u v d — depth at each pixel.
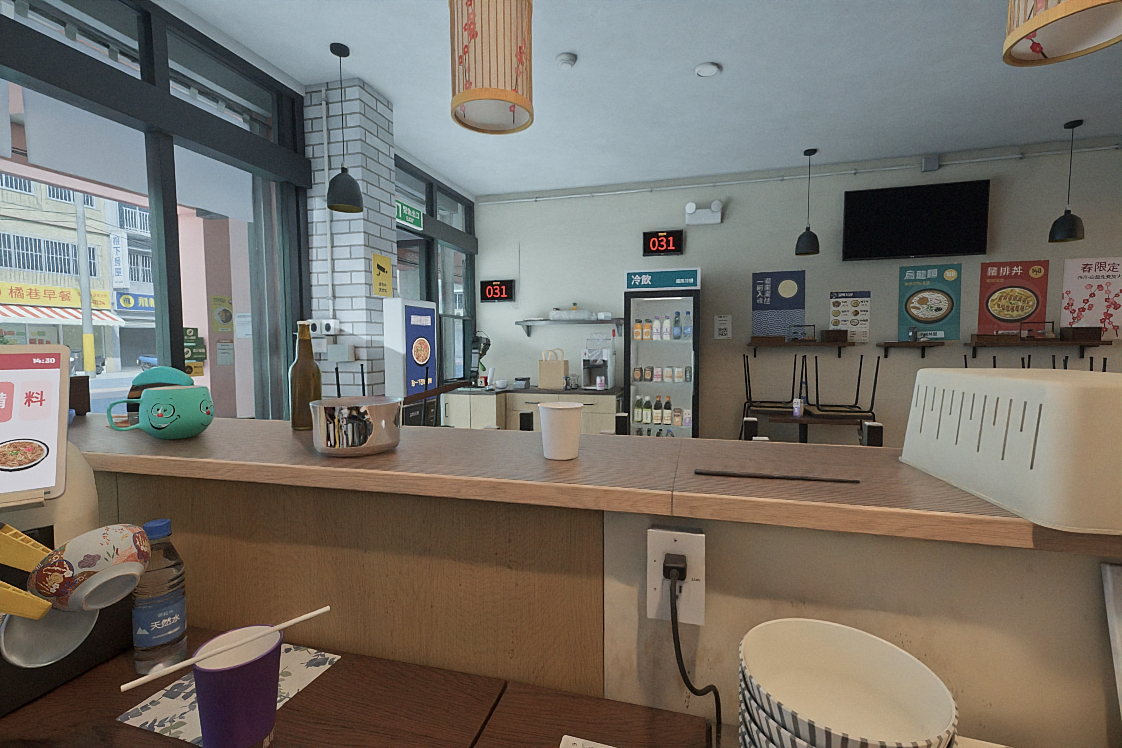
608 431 1.126
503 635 0.784
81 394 1.424
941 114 3.298
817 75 2.792
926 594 0.630
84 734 0.688
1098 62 2.730
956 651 0.626
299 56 2.589
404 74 2.753
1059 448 0.549
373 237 2.913
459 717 0.704
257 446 0.984
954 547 0.620
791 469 0.788
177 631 0.825
